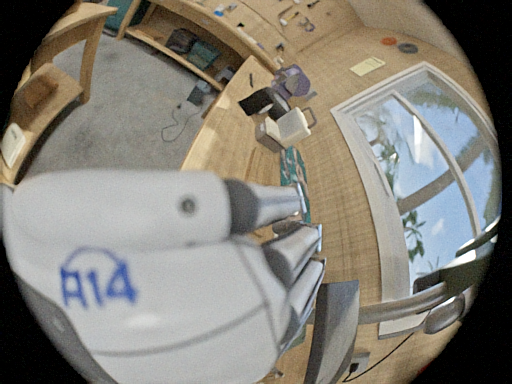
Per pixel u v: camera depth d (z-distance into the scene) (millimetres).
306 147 916
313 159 828
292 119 489
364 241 442
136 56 1121
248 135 512
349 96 794
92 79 693
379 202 447
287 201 58
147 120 1104
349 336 123
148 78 1204
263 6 1070
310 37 1359
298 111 485
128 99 993
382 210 426
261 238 383
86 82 510
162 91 1305
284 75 857
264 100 549
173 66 1533
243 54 1322
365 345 213
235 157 424
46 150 368
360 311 209
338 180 649
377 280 334
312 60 1498
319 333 91
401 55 464
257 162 456
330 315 101
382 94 611
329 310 102
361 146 616
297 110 489
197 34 1453
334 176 675
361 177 550
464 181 154
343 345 104
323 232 594
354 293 172
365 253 418
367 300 321
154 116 1167
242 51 1292
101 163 740
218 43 1598
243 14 1206
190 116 1476
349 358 108
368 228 452
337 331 102
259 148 530
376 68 659
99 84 760
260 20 1273
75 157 582
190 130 1426
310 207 664
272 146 554
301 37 1390
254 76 837
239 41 1192
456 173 199
